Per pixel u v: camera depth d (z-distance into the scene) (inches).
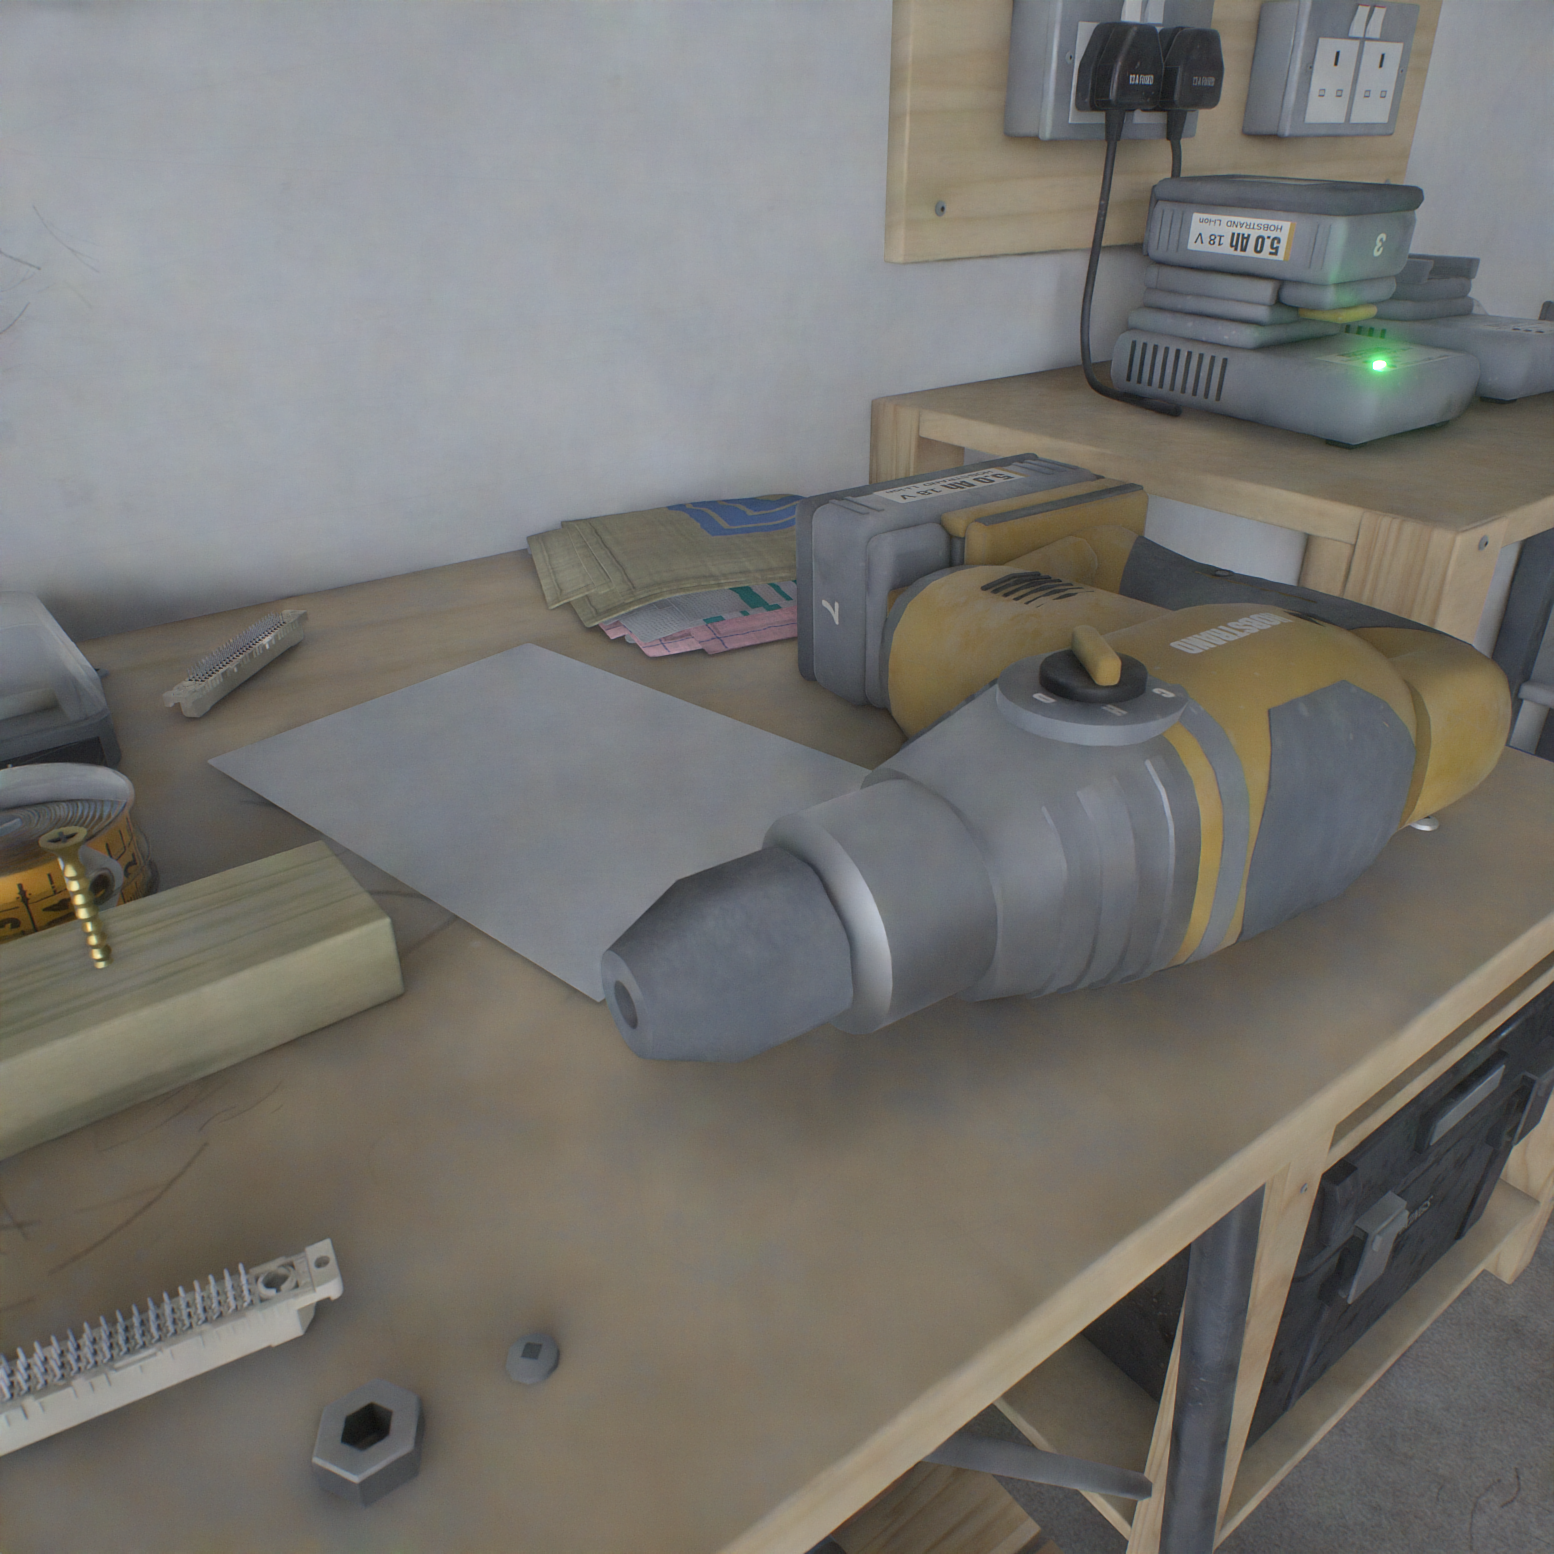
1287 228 25.31
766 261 27.47
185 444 21.61
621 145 24.41
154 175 19.84
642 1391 8.47
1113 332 35.48
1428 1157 35.63
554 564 23.95
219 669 18.88
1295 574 47.11
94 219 19.57
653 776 16.49
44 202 19.10
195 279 20.75
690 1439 8.16
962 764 11.04
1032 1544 30.16
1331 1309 36.71
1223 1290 18.79
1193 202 26.95
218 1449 8.12
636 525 24.86
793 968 9.73
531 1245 9.60
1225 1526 35.65
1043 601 14.27
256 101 20.32
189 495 21.97
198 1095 11.13
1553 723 69.37
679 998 9.50
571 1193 10.07
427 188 22.48
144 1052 10.85
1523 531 21.68
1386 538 21.02
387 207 22.18
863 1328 8.91
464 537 25.51
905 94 27.35
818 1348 8.76
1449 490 22.29
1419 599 20.86
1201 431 26.82
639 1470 7.97
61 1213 9.92
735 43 25.08
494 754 17.11
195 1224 9.80
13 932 12.62
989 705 11.84
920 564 17.07
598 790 16.15
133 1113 10.93
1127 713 10.98
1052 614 13.93
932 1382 8.52
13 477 20.22
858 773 16.53
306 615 21.18
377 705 18.62
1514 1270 48.08
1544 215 48.47
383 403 23.46
